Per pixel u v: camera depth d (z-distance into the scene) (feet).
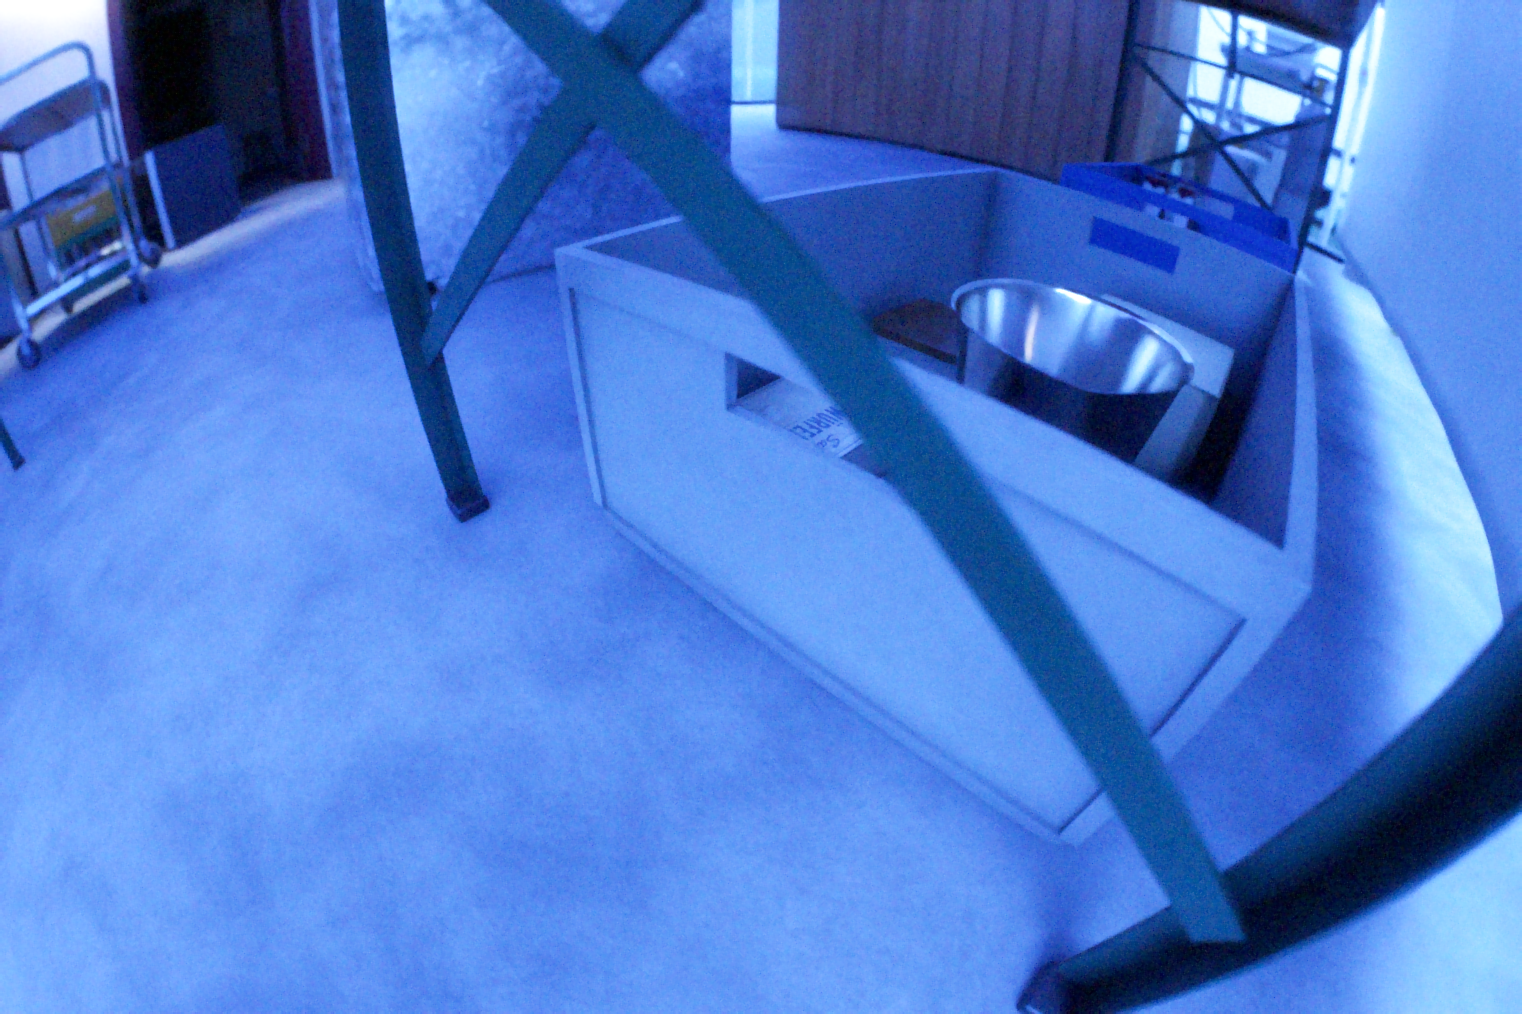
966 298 1.271
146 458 1.840
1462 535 1.682
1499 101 1.122
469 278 0.918
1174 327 1.880
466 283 0.936
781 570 1.134
